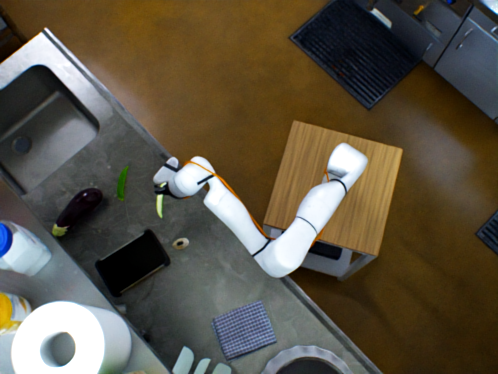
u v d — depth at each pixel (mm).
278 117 3010
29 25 3188
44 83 2243
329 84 3059
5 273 1120
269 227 1992
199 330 1838
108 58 3123
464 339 2679
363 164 1674
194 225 1936
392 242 2814
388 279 2763
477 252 2793
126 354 1038
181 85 3070
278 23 3168
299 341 1824
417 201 2870
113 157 2009
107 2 3222
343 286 2757
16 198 1162
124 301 1868
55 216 1952
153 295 1872
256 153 2955
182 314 1853
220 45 3135
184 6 3208
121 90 3067
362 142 2036
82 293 1106
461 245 2804
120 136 2031
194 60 3111
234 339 1771
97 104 2067
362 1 2916
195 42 3142
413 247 2805
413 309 2721
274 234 2683
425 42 2750
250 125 2999
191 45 3138
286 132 2985
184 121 3011
